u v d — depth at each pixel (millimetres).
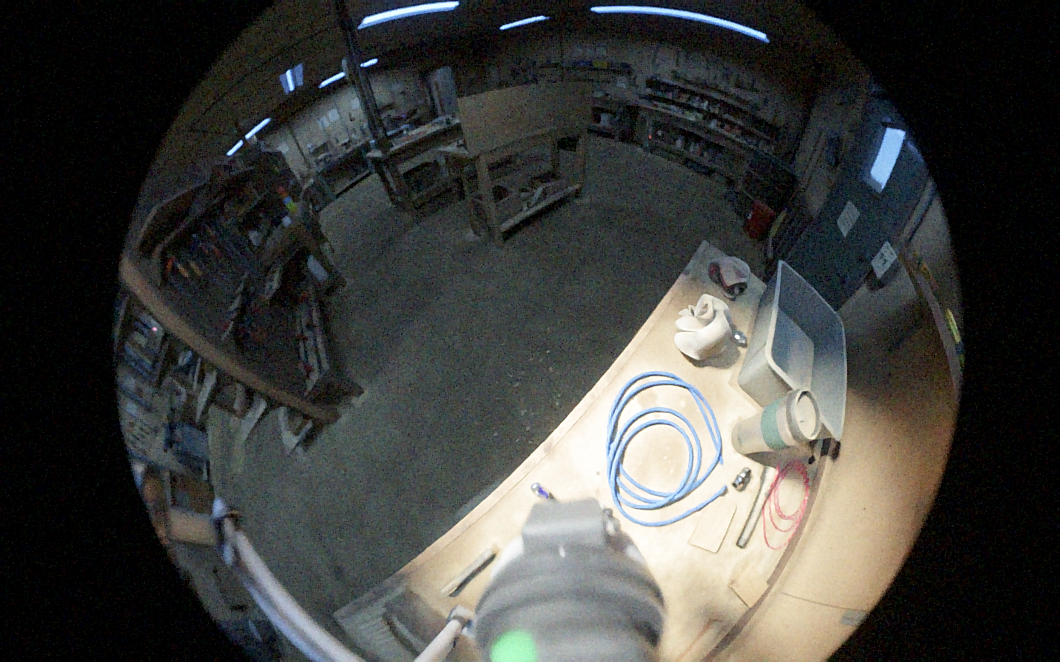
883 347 167
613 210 2146
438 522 988
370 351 1534
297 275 1834
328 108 2210
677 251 1821
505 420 1257
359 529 924
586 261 1790
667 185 2479
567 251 1858
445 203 2474
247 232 865
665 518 307
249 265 808
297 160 2484
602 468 365
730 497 300
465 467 1140
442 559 292
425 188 2410
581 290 1650
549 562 55
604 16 1531
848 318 363
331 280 1778
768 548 217
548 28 2197
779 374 279
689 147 2656
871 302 240
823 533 139
